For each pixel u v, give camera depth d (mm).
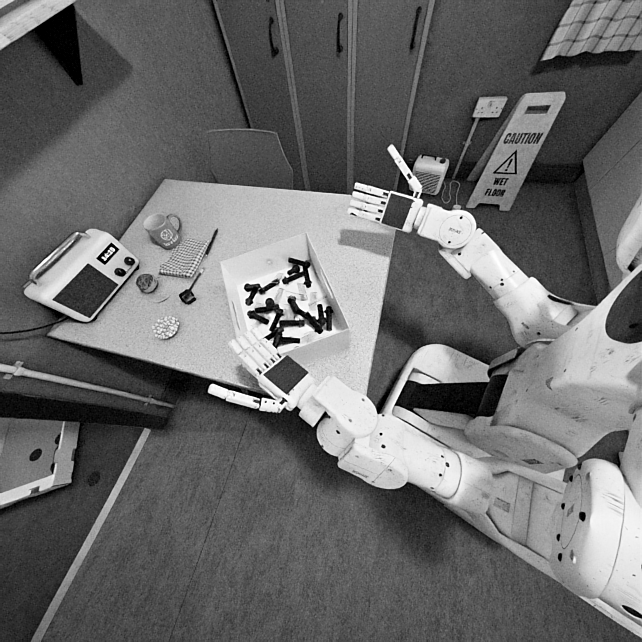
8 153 686
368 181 1746
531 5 1260
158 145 1068
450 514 1098
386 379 1374
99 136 865
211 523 1172
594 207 1519
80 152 823
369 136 1498
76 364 917
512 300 567
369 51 1194
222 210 989
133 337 780
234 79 1440
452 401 752
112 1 854
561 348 406
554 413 427
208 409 1401
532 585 991
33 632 1087
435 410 804
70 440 1364
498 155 1575
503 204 1760
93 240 757
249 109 1537
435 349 1034
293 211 945
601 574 196
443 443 893
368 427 413
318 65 1280
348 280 789
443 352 1025
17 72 683
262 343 529
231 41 1294
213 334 755
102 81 853
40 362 820
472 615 972
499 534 404
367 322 721
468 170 1908
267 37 1245
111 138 899
